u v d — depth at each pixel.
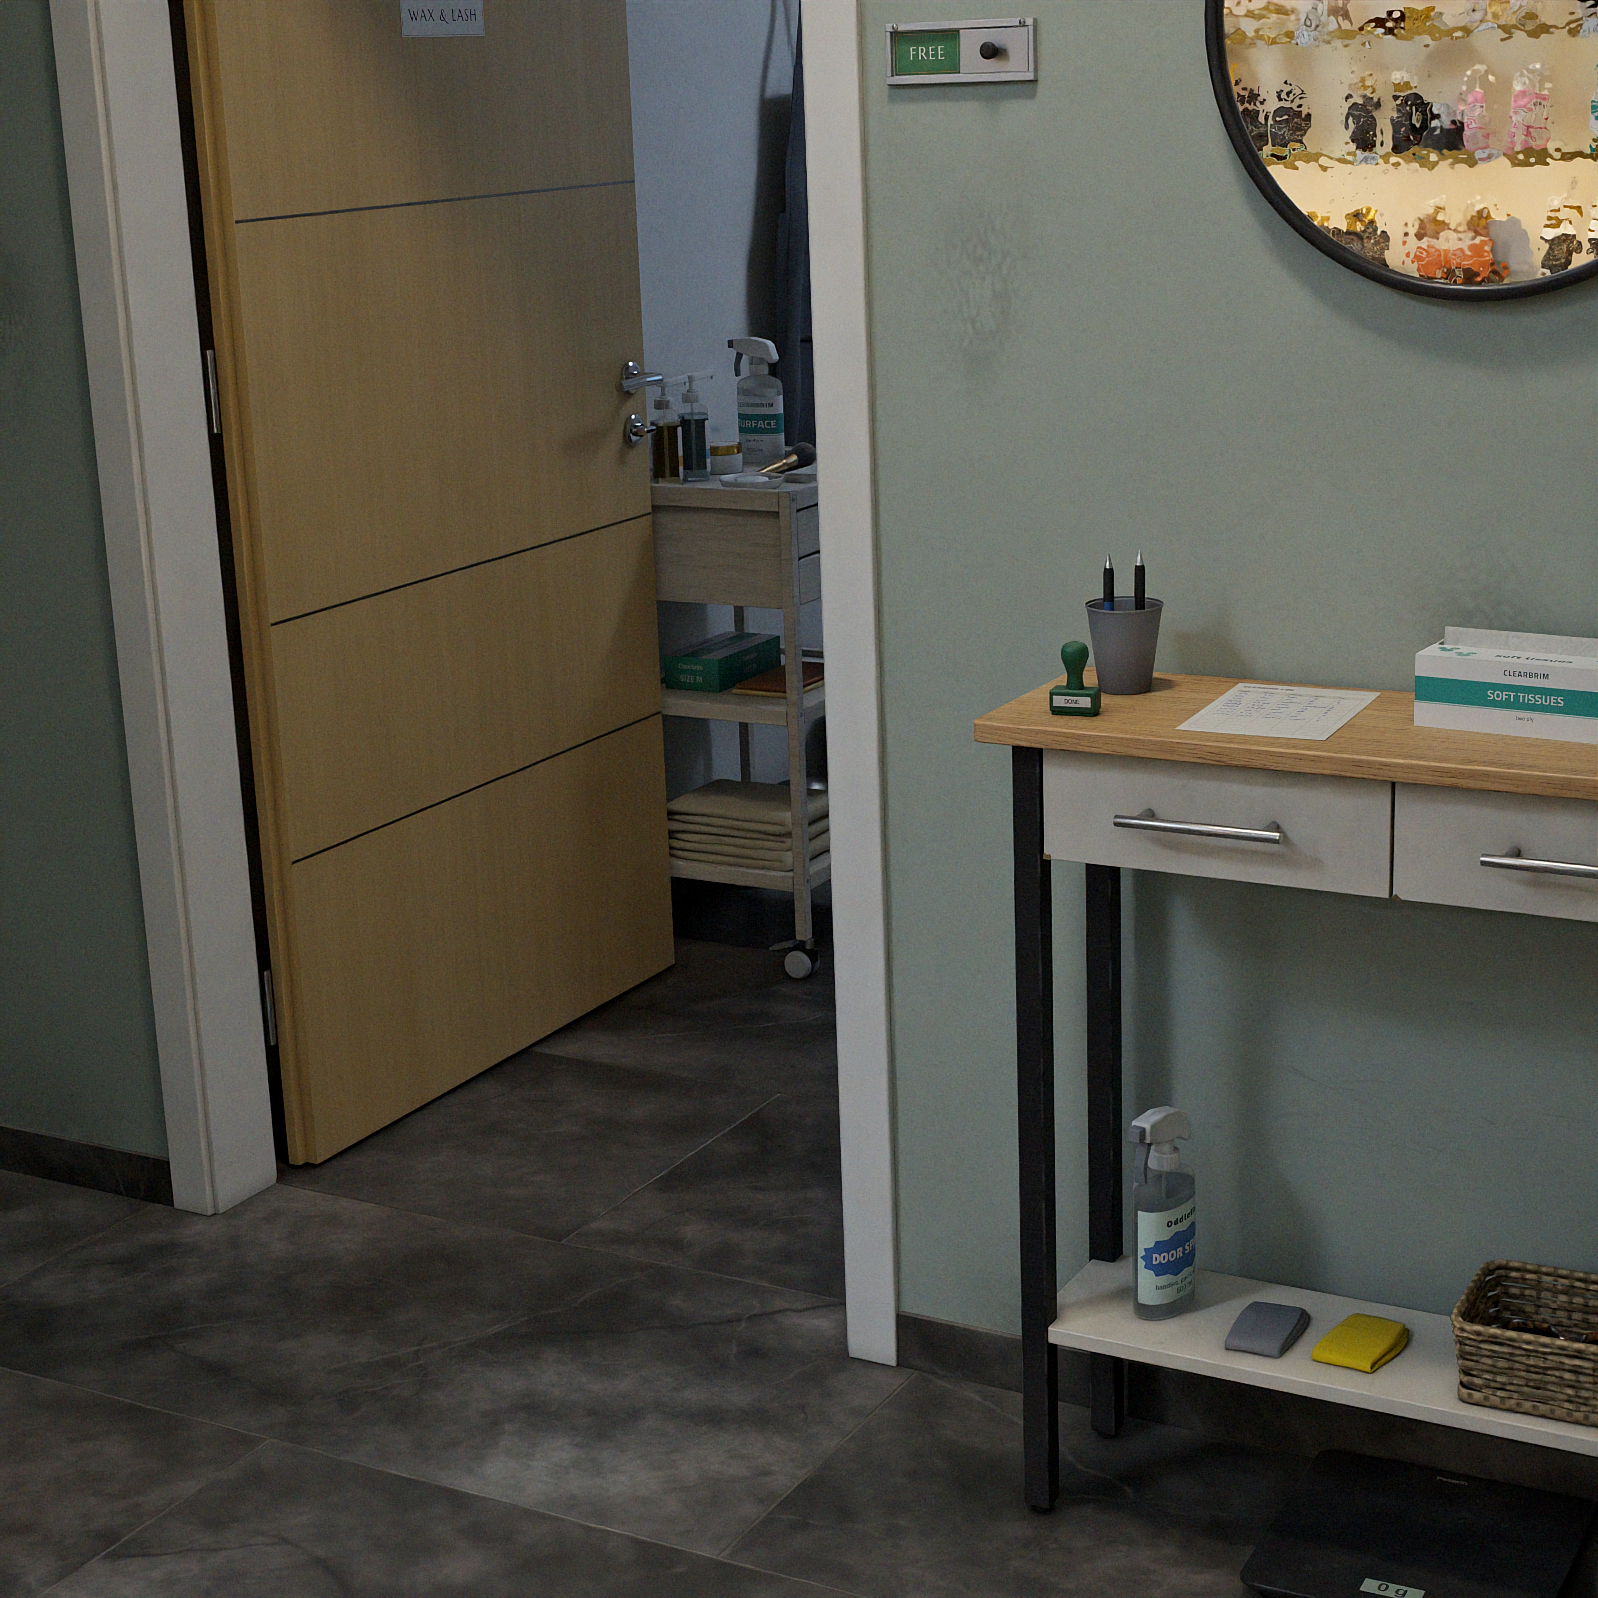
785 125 5.183
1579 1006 2.769
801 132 5.111
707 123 4.940
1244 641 2.849
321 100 3.726
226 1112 3.794
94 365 3.513
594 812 4.495
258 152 3.625
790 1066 4.281
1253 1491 2.971
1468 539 2.707
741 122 5.042
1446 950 2.824
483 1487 3.041
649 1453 3.102
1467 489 2.695
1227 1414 3.077
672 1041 4.410
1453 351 2.668
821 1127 4.031
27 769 3.774
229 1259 3.656
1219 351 2.785
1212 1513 2.930
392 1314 3.475
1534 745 2.534
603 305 4.374
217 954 3.745
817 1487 3.014
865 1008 3.177
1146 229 2.791
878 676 3.067
